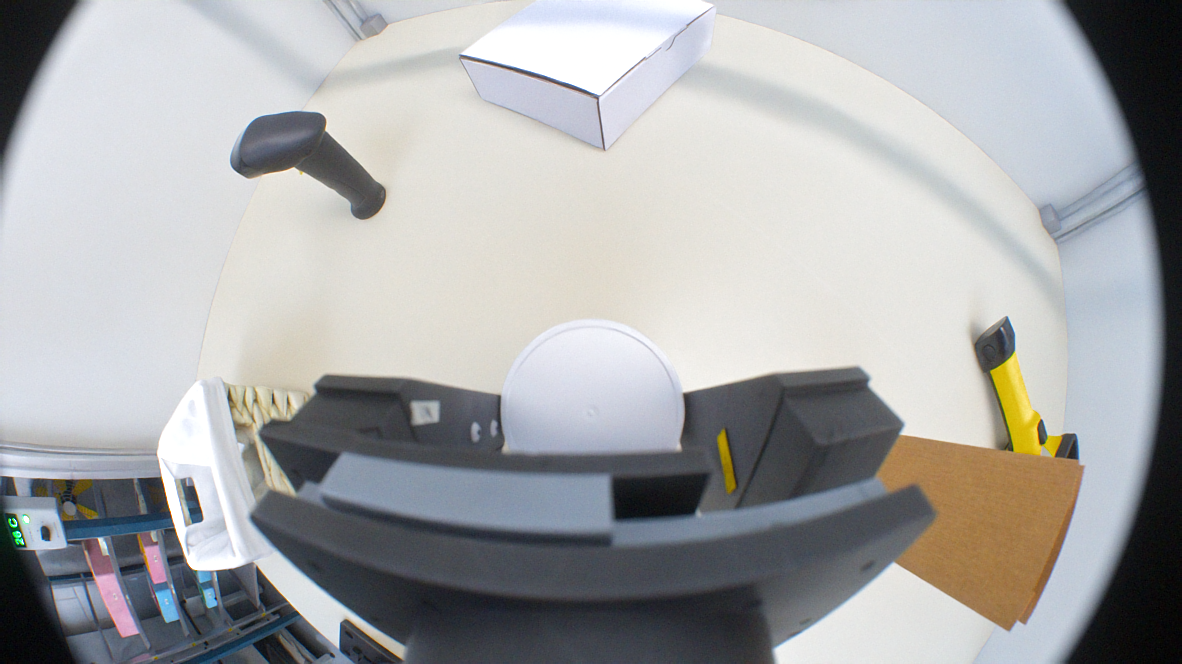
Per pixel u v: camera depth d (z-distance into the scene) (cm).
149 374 26.1
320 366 29.9
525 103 27.9
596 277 26.2
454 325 27.6
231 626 49.9
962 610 11.1
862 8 16.8
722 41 28.6
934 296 20.2
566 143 28.9
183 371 33.7
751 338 23.4
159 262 25.4
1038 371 13.7
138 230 19.8
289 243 34.5
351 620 24.7
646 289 25.4
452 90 33.4
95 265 12.8
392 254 30.2
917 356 20.0
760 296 23.7
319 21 33.5
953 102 17.9
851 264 22.6
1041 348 13.8
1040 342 14.0
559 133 29.3
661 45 21.8
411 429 6.4
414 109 34.1
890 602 15.7
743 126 26.3
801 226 23.9
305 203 35.2
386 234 30.9
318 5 30.8
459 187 30.1
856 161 23.7
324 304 31.1
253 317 34.1
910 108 22.9
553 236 27.4
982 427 16.4
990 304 17.9
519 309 26.9
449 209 29.8
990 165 18.8
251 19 21.1
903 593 15.5
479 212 29.1
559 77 22.4
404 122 33.9
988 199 18.8
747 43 28.1
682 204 26.0
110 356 17.5
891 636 14.3
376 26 40.7
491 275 27.8
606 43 22.5
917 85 20.7
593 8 23.9
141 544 29.3
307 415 5.4
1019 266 16.5
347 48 43.3
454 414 8.6
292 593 26.5
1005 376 13.6
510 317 26.9
